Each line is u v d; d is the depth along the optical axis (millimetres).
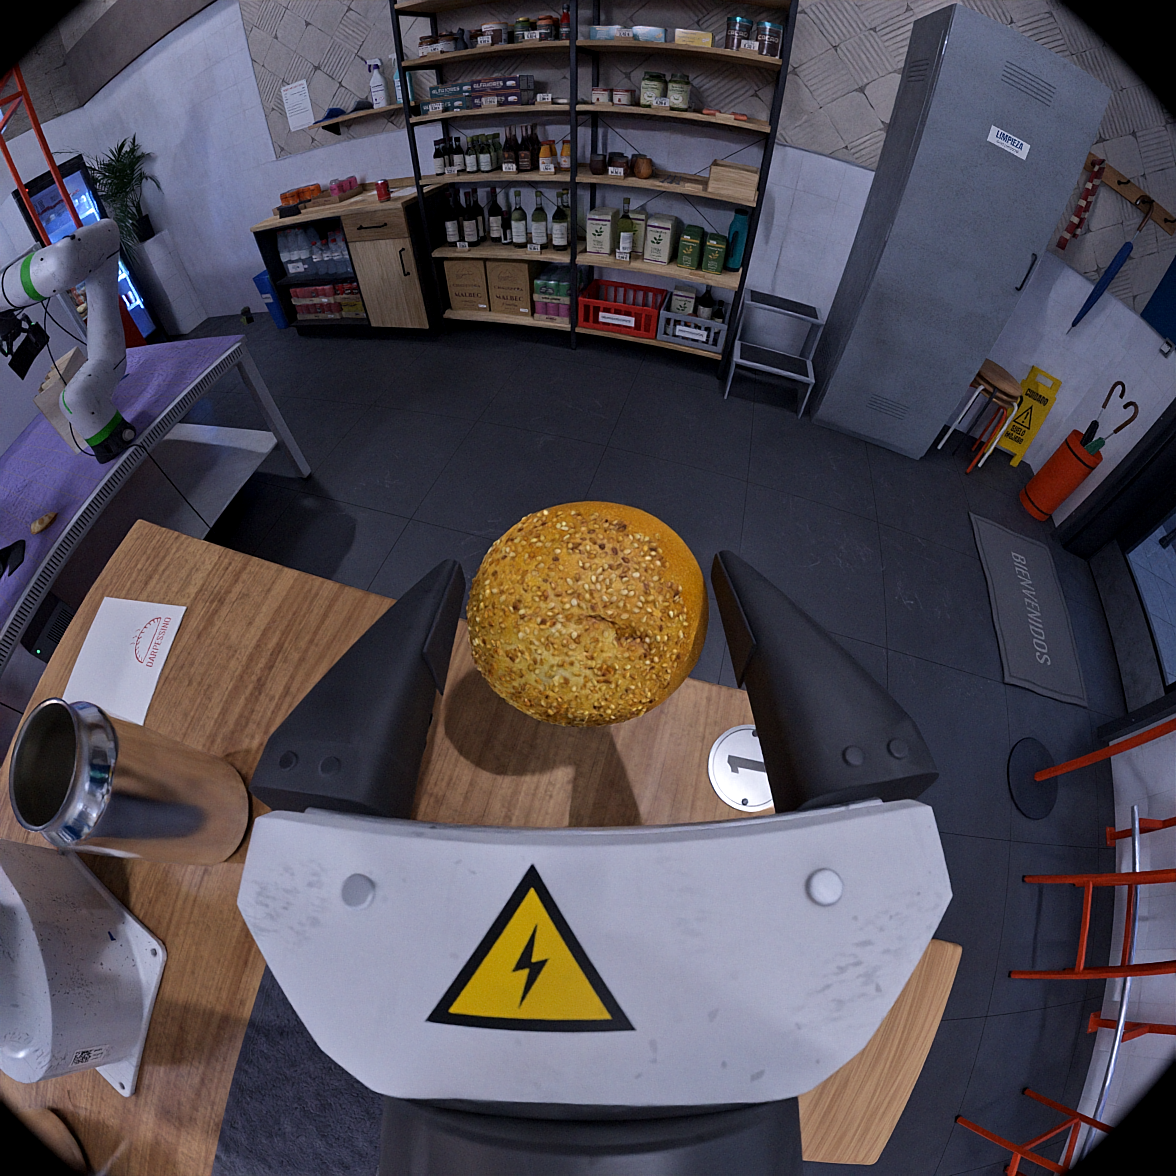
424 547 1602
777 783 85
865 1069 294
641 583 121
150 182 1842
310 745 82
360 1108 125
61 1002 83
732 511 1689
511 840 62
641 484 1756
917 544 1622
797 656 96
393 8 882
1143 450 1066
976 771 1134
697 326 2029
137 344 1683
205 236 2300
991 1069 586
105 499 882
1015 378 1660
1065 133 503
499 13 1051
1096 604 1457
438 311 2305
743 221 1597
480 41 1032
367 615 276
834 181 1365
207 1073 121
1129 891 605
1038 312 1332
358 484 1776
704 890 54
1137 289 899
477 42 1110
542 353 2267
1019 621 1416
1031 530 1692
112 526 1405
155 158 1669
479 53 1083
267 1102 117
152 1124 88
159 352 1257
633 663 124
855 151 1212
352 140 1677
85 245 517
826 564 1565
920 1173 434
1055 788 1042
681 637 127
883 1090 272
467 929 52
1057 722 1183
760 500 1721
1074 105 405
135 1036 115
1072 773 1070
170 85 1199
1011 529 1689
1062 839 952
